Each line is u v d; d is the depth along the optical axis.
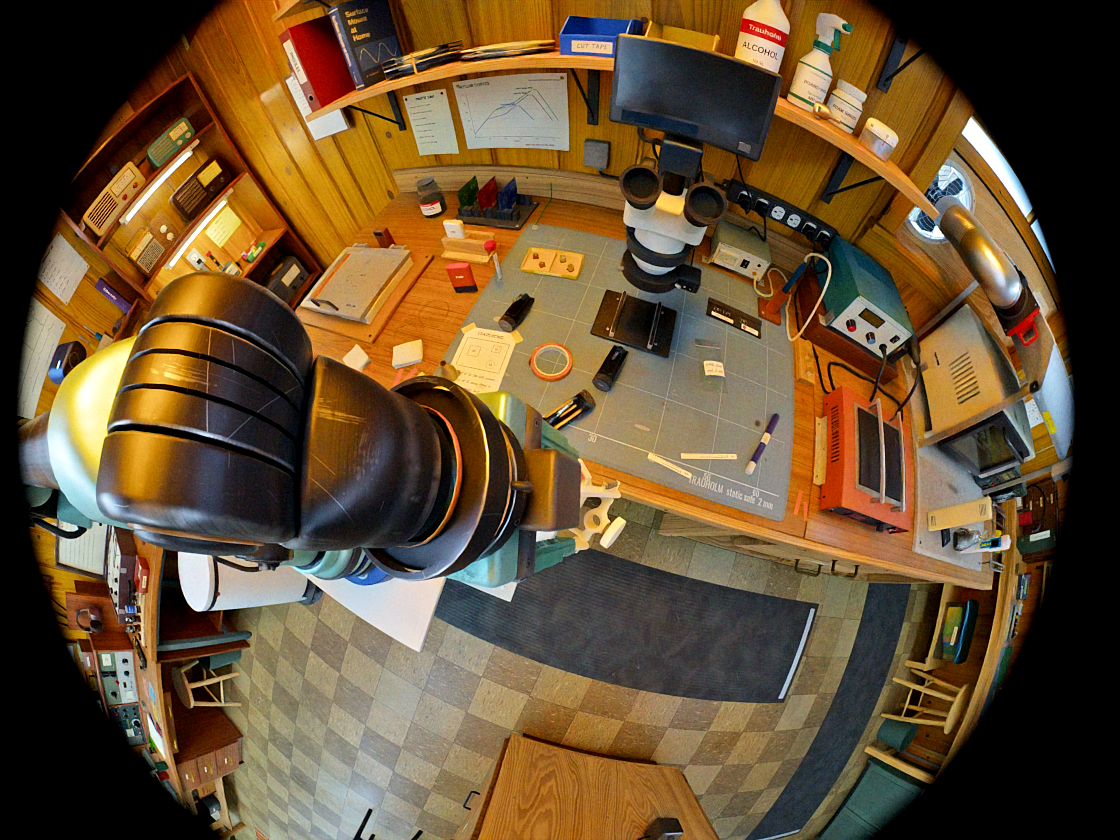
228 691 0.862
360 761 0.821
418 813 0.691
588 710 0.980
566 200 0.726
